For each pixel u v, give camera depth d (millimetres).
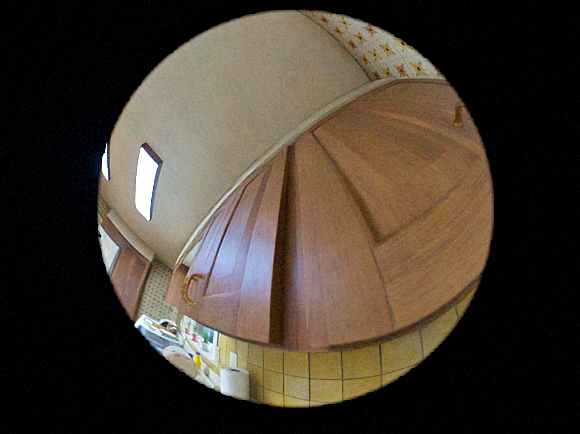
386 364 122
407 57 171
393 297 66
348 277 101
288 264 181
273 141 927
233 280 219
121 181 910
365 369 143
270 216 265
